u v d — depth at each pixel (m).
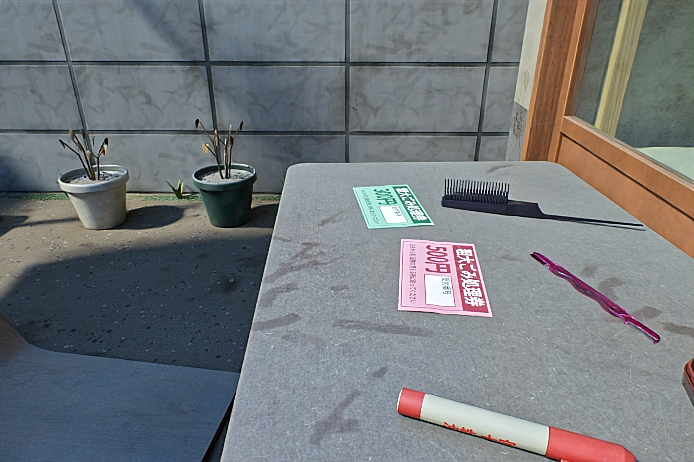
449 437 0.304
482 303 0.436
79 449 0.657
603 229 0.578
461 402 0.331
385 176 0.749
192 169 1.516
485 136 1.454
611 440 0.302
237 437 0.304
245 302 1.000
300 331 0.401
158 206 1.459
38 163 1.516
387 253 0.523
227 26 1.330
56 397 0.742
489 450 0.296
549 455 0.285
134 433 0.681
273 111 1.431
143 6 1.312
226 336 0.900
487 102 1.409
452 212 0.624
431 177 0.745
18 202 1.486
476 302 0.438
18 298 1.012
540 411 0.323
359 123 1.443
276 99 1.416
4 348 0.801
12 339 0.818
